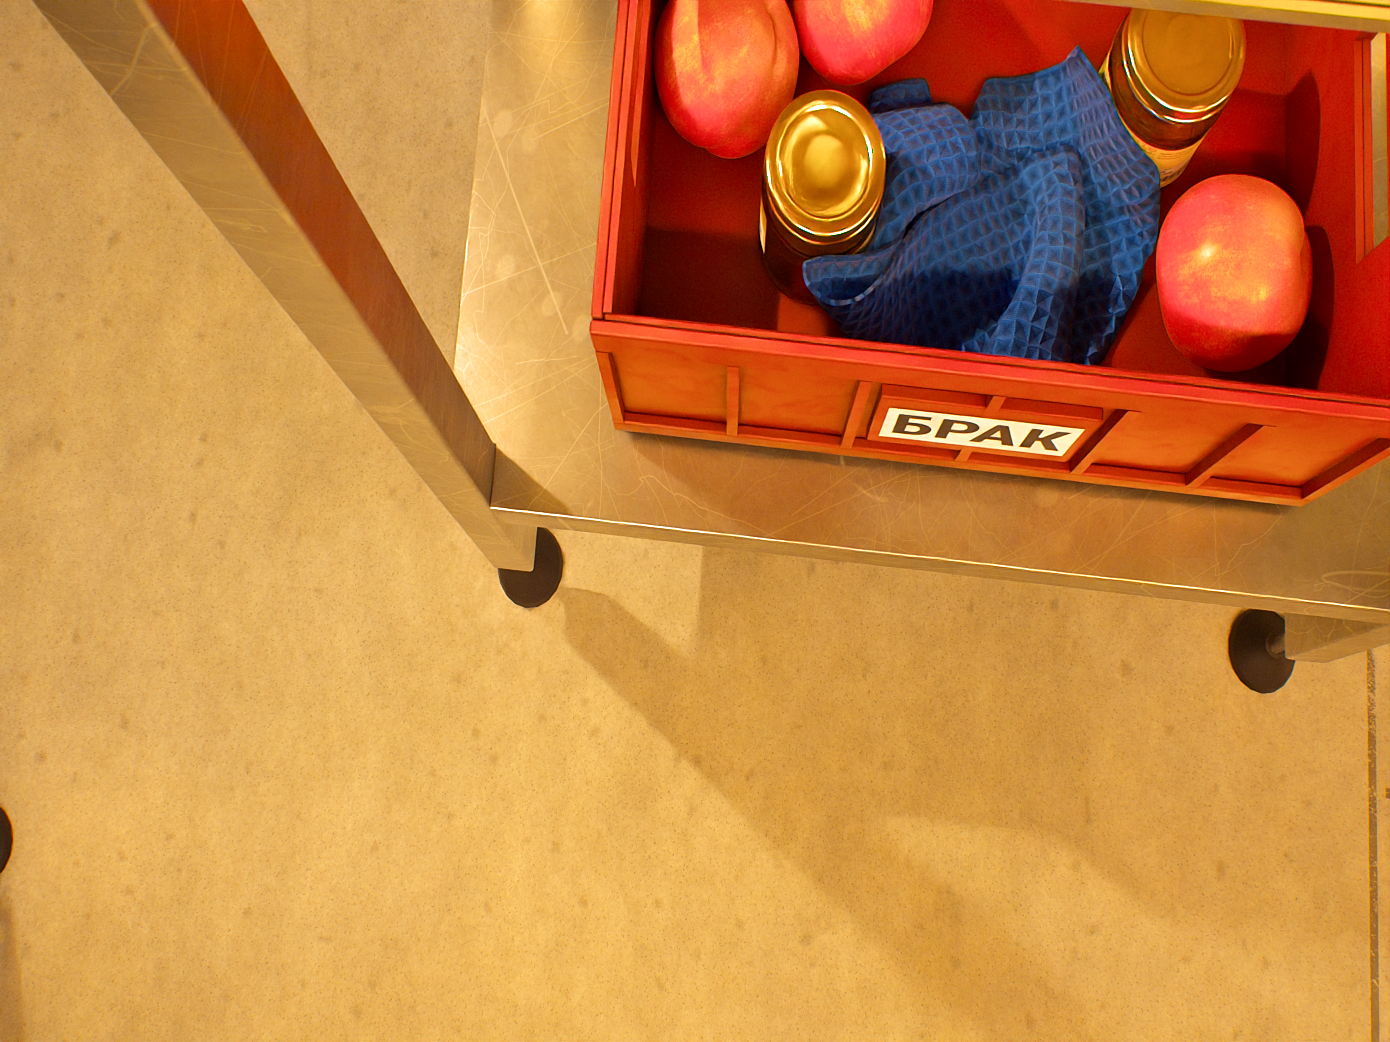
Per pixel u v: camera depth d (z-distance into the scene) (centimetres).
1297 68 74.2
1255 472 69.3
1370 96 66.7
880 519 73.0
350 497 99.0
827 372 60.4
